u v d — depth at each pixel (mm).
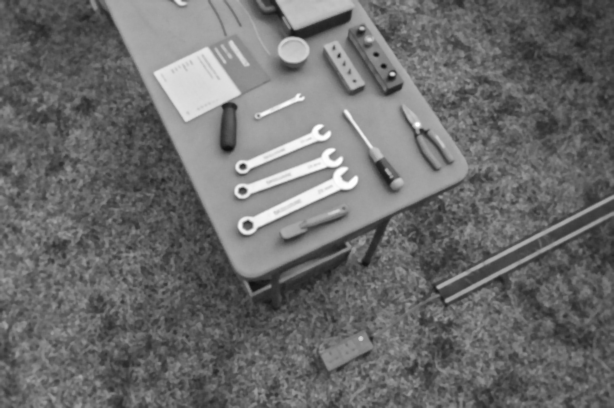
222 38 1350
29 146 2057
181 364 1795
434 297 1907
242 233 1162
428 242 1992
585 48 2346
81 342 1806
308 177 1223
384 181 1229
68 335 1813
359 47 1333
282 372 1802
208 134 1251
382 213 1200
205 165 1222
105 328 1828
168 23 1359
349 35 1356
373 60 1311
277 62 1332
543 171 2120
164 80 1293
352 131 1272
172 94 1281
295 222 1183
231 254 1150
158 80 1293
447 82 2252
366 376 1807
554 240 2002
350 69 1289
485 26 2358
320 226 1182
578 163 2141
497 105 2222
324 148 1252
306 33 1344
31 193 1984
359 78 1297
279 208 1183
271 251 1157
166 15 1368
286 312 1873
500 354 1855
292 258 1154
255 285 1884
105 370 1779
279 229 1175
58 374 1768
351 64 1311
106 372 1772
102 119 2112
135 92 2165
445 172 1244
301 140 1249
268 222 1172
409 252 1970
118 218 1970
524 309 1916
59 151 2056
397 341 1857
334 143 1258
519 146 2156
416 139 1263
